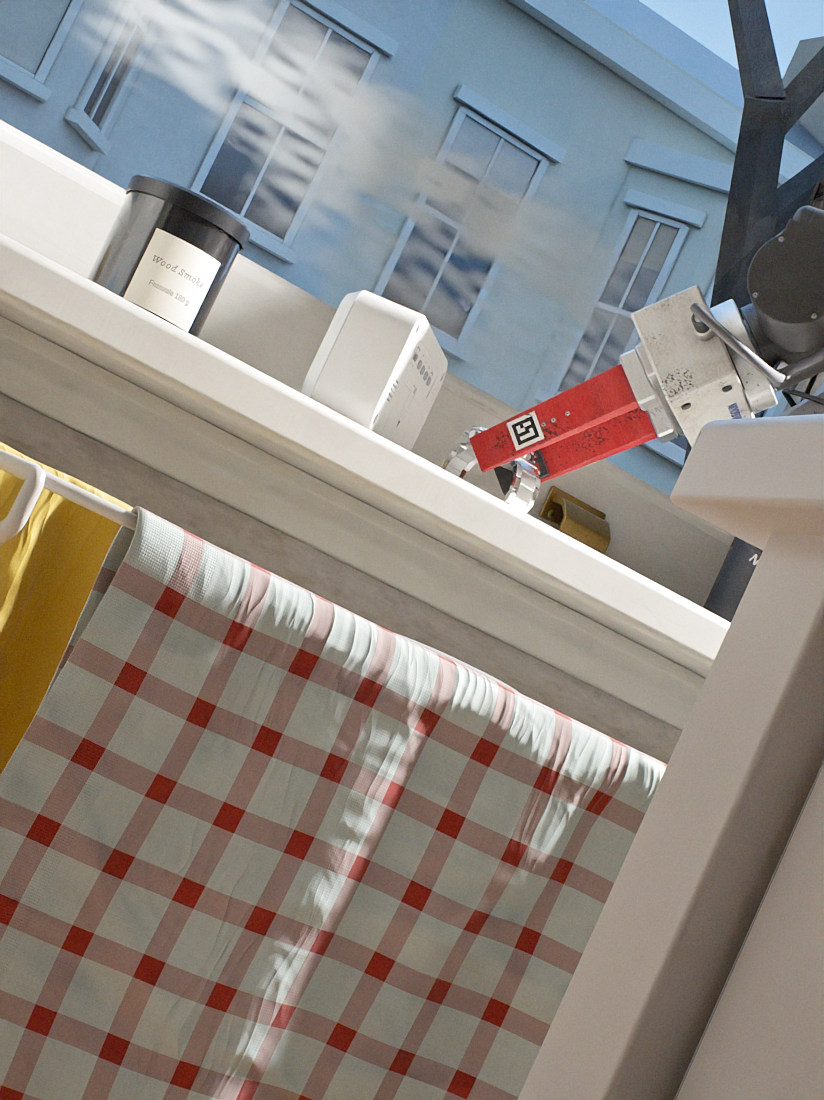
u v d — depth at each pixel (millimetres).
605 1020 354
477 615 1209
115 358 1011
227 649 814
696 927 345
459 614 1205
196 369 1026
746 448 376
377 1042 869
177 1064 820
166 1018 817
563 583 1134
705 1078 335
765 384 1226
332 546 1164
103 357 1023
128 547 814
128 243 1152
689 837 356
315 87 1363
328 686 834
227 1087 831
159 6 1310
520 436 1244
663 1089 345
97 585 810
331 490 1139
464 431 1281
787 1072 313
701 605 1524
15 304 985
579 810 897
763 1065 320
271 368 1354
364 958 863
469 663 1221
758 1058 322
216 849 822
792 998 321
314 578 1171
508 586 1196
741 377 1222
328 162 1373
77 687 790
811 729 349
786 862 342
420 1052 884
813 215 1179
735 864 347
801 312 1165
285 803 830
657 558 1502
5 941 790
